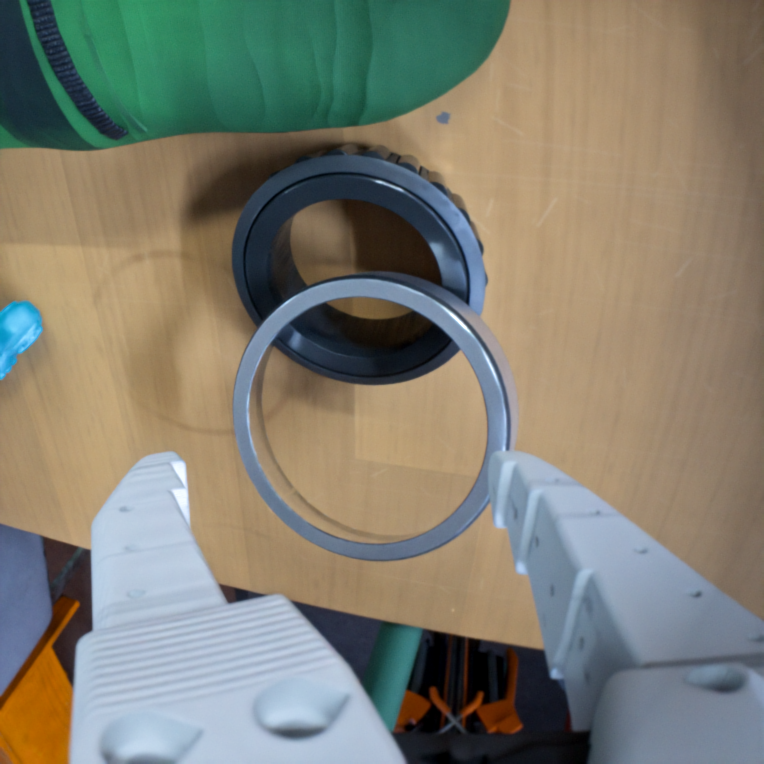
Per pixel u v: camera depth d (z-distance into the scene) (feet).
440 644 2.677
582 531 0.258
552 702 4.452
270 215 0.694
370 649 5.009
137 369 0.999
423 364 0.702
